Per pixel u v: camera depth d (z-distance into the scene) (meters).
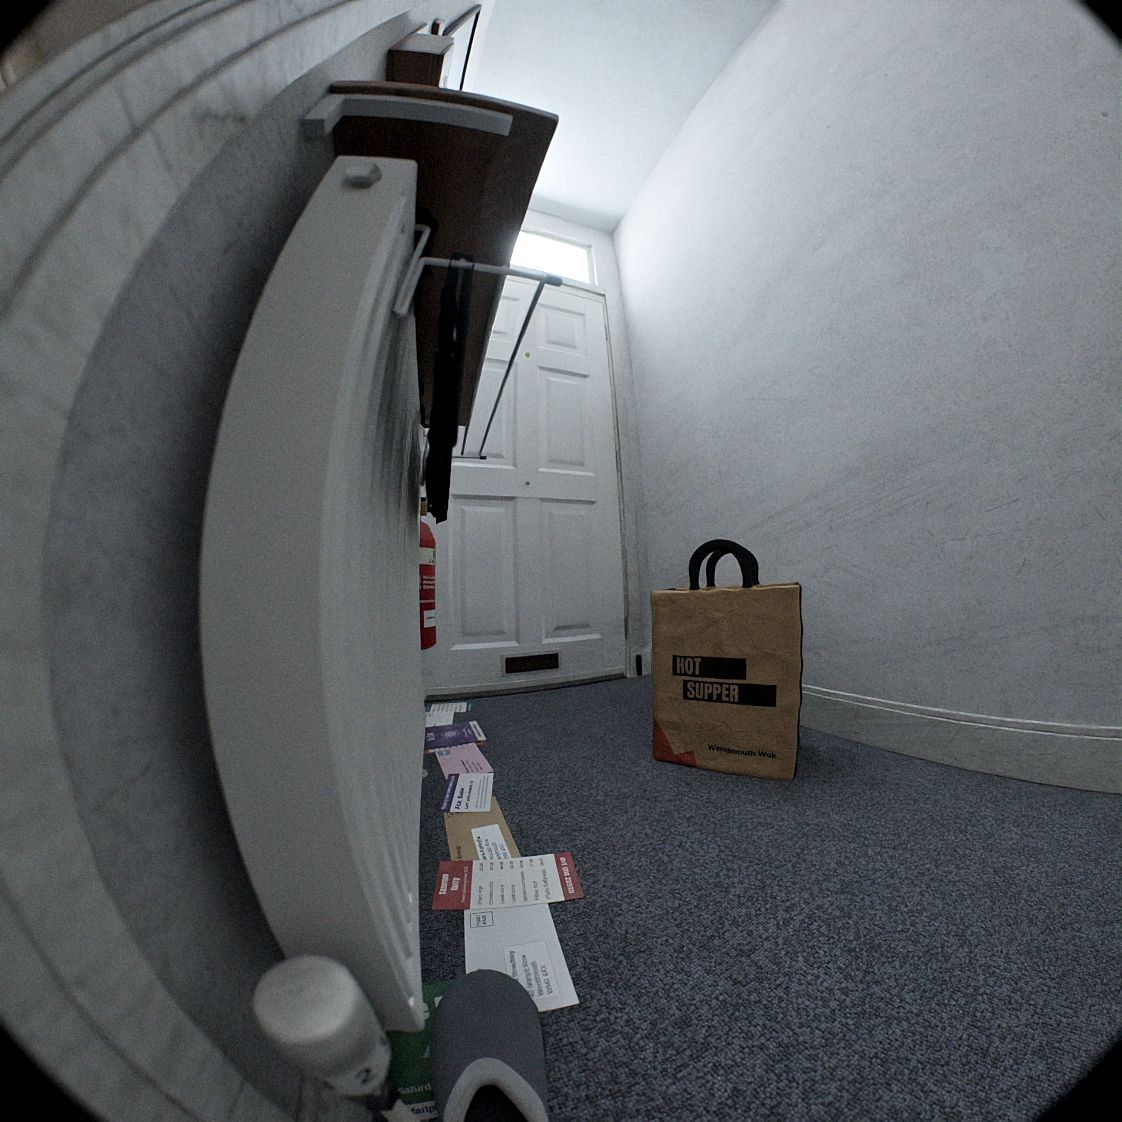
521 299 1.510
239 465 0.111
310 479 0.123
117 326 0.057
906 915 0.172
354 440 0.169
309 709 0.112
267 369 0.118
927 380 0.489
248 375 0.115
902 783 0.415
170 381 0.096
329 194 0.133
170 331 0.087
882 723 0.564
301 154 0.129
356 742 0.150
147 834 0.057
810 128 0.530
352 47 0.098
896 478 0.586
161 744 0.084
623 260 1.720
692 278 1.193
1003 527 0.369
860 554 0.676
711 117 0.871
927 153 0.288
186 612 0.119
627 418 1.616
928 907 0.164
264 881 0.086
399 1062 0.093
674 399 1.372
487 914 0.304
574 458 1.505
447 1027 0.126
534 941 0.265
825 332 0.712
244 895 0.098
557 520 1.439
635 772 0.680
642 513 1.594
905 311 0.499
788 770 0.549
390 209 0.147
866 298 0.581
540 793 0.613
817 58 0.363
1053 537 0.275
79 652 0.051
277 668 0.109
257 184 0.104
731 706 0.641
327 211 0.132
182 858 0.069
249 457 0.114
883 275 0.522
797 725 0.559
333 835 0.105
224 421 0.109
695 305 1.197
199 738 0.112
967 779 0.335
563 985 0.204
